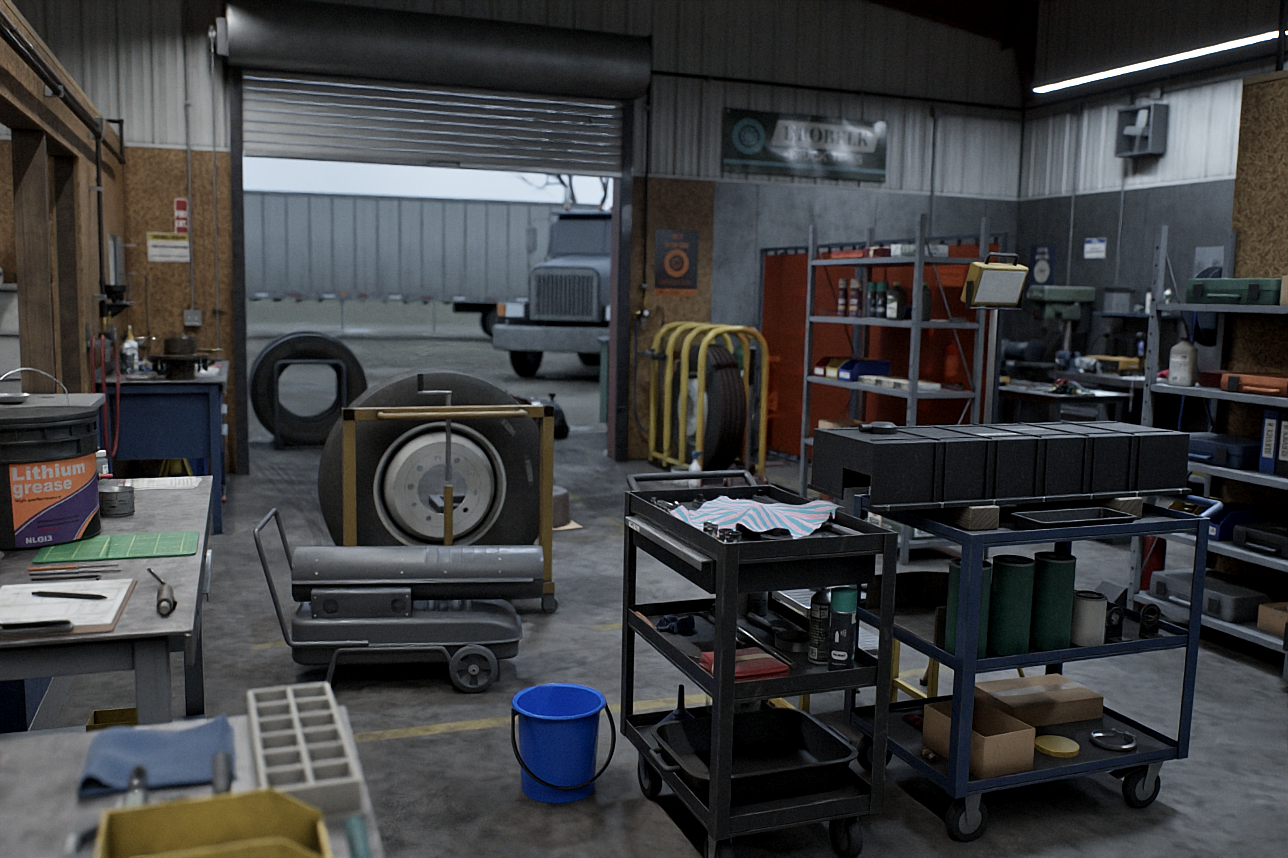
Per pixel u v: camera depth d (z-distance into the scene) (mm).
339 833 1088
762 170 9607
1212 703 3968
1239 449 4478
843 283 6701
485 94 8643
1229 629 4455
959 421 6000
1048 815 3075
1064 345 9656
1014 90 10463
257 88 8056
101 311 6136
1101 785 3273
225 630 4570
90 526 2298
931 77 10129
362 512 4780
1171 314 8808
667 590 5359
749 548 2527
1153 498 6870
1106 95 9510
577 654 4378
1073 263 9929
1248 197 4840
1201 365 8615
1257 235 4802
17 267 4713
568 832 2925
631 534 3157
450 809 3039
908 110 10073
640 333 9417
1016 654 2897
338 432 4732
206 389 6232
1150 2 9005
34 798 1141
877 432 3006
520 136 8781
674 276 9458
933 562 6049
